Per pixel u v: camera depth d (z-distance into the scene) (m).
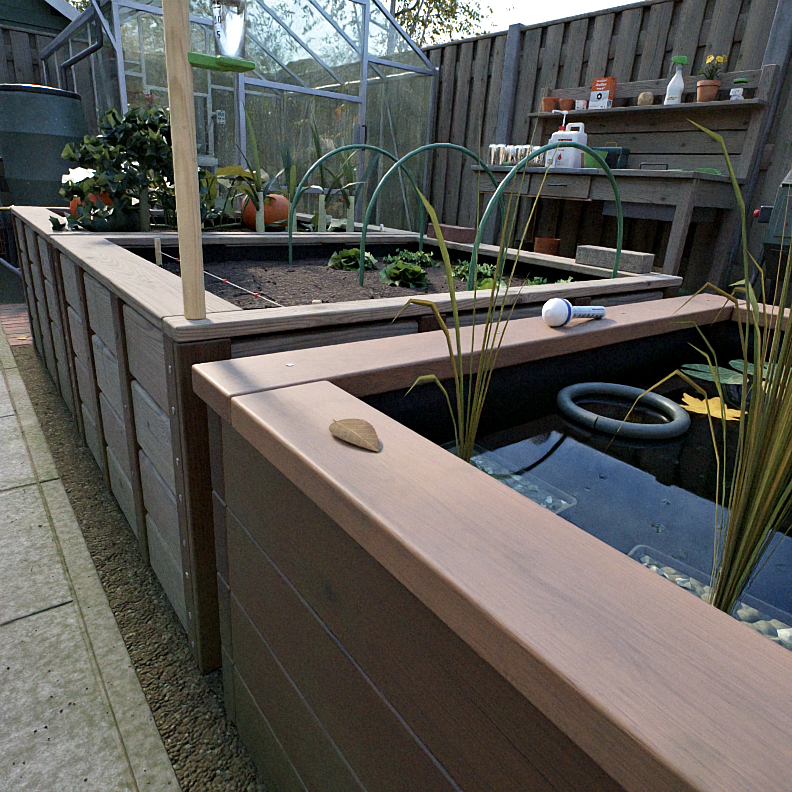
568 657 0.277
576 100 3.400
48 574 1.093
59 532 1.217
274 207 2.525
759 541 0.379
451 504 0.403
